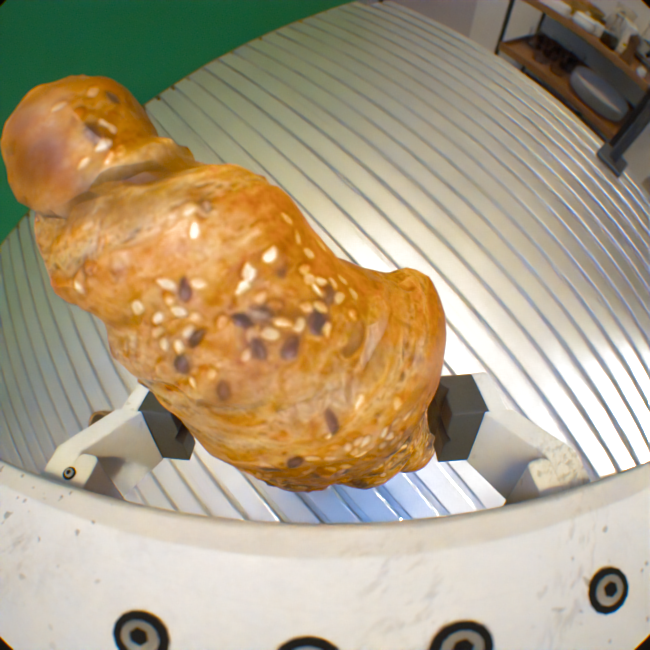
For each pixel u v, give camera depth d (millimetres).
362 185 438
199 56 512
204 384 53
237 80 515
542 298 385
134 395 81
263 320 50
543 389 360
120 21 337
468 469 347
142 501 362
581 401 350
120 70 424
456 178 432
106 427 69
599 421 341
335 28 544
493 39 1318
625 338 361
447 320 390
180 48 468
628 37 519
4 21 172
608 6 584
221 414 57
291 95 492
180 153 52
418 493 346
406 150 458
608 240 396
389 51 517
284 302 51
